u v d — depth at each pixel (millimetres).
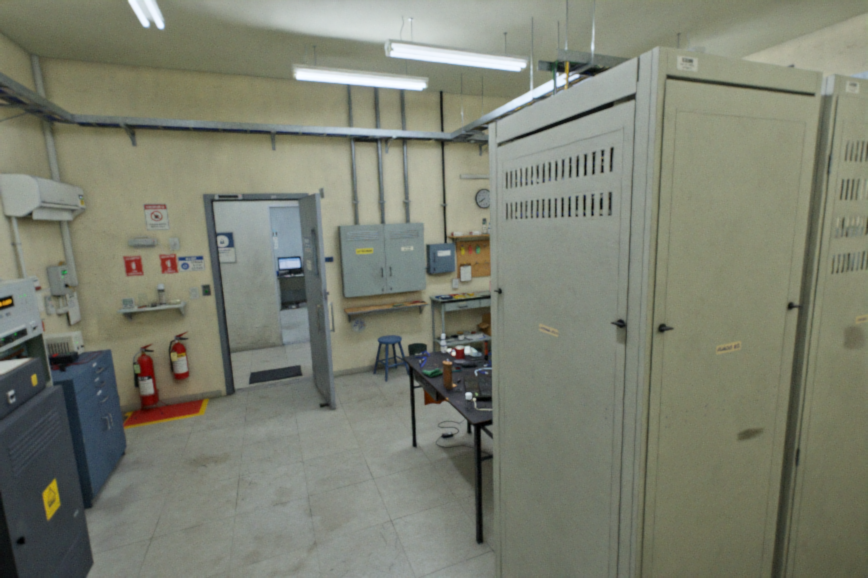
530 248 1263
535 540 1387
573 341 1119
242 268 5953
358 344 4982
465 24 3263
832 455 1253
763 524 1163
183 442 3529
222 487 2893
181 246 4164
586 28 3413
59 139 3708
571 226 1085
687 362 956
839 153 1067
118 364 4097
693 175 884
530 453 1367
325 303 3864
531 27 3357
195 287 4251
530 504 1395
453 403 2385
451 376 2584
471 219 5323
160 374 4244
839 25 3498
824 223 1083
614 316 976
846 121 1058
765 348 1059
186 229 4161
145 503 2756
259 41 3429
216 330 4384
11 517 1590
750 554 1158
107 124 3688
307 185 4531
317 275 4049
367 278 4757
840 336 1183
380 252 4774
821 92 1050
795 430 1169
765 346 1058
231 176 4247
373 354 5069
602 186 974
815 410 1185
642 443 939
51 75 3633
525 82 4703
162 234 4091
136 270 4049
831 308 1147
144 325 4135
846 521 1340
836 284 1141
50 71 3627
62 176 3749
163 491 2875
